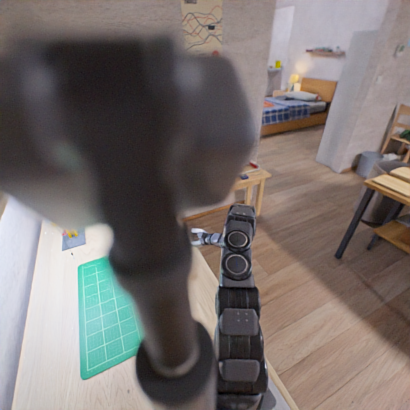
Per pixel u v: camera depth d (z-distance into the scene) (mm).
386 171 2004
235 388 348
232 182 105
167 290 75
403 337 1400
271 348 1360
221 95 80
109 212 57
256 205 2348
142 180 55
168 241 68
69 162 57
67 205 87
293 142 4220
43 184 71
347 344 1371
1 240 783
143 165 52
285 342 1386
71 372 624
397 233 1846
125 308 772
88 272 898
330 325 1466
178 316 94
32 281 915
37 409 561
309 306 1575
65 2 1178
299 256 1948
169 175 56
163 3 1355
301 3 4865
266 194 2765
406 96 2943
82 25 1251
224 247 430
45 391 590
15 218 934
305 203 2596
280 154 3768
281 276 1782
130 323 729
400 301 1594
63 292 829
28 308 781
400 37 2348
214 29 1548
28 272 905
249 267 392
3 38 1149
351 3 4037
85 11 1228
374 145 3227
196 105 76
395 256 1931
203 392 127
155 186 56
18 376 618
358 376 1239
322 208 2512
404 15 2217
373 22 3826
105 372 622
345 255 1949
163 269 72
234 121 77
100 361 642
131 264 69
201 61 84
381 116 2932
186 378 129
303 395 1175
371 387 1198
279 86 7942
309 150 3891
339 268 1837
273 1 1621
